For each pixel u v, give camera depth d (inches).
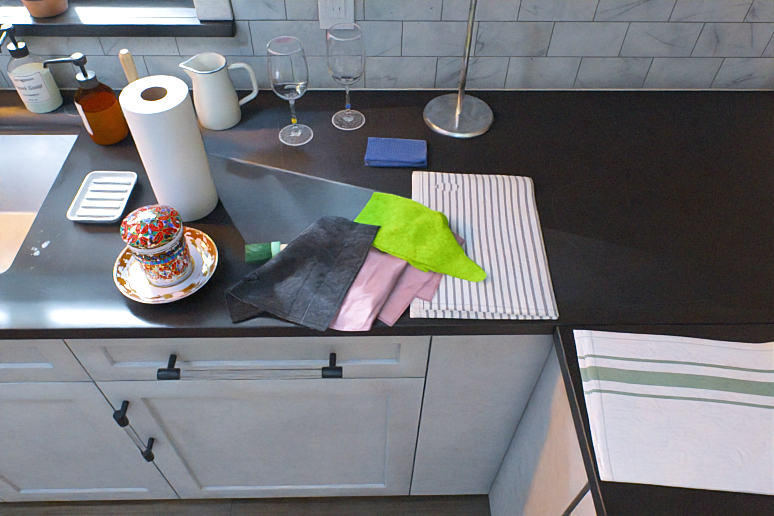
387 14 45.48
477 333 35.36
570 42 47.61
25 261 37.37
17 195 52.59
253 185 42.36
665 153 45.48
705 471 28.94
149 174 37.27
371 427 47.84
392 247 37.49
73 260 37.48
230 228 39.53
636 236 39.63
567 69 49.48
